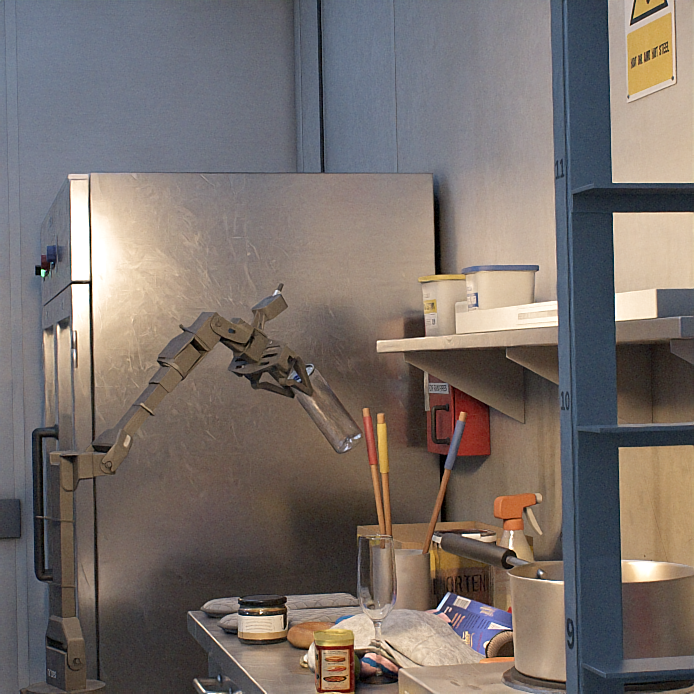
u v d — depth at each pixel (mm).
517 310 2579
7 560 5463
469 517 3814
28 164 5497
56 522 2749
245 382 3834
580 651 923
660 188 900
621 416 2779
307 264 3868
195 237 3816
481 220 3684
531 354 2748
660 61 2725
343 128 4981
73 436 3780
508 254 3507
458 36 3826
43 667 5482
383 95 4508
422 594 2964
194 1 5618
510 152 3482
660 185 897
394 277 3910
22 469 5476
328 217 3880
